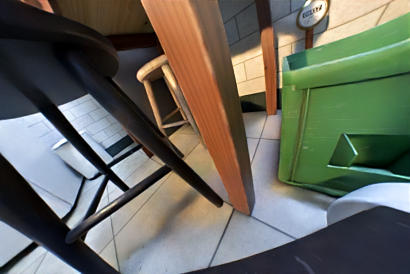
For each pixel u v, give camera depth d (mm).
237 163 123
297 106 134
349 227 55
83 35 112
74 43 107
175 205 313
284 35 349
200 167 411
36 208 117
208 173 369
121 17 393
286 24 327
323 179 176
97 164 310
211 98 87
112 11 346
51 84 148
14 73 97
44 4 208
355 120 107
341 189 164
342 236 53
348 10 238
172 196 346
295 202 202
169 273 184
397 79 76
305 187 204
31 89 131
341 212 98
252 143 404
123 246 260
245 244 182
